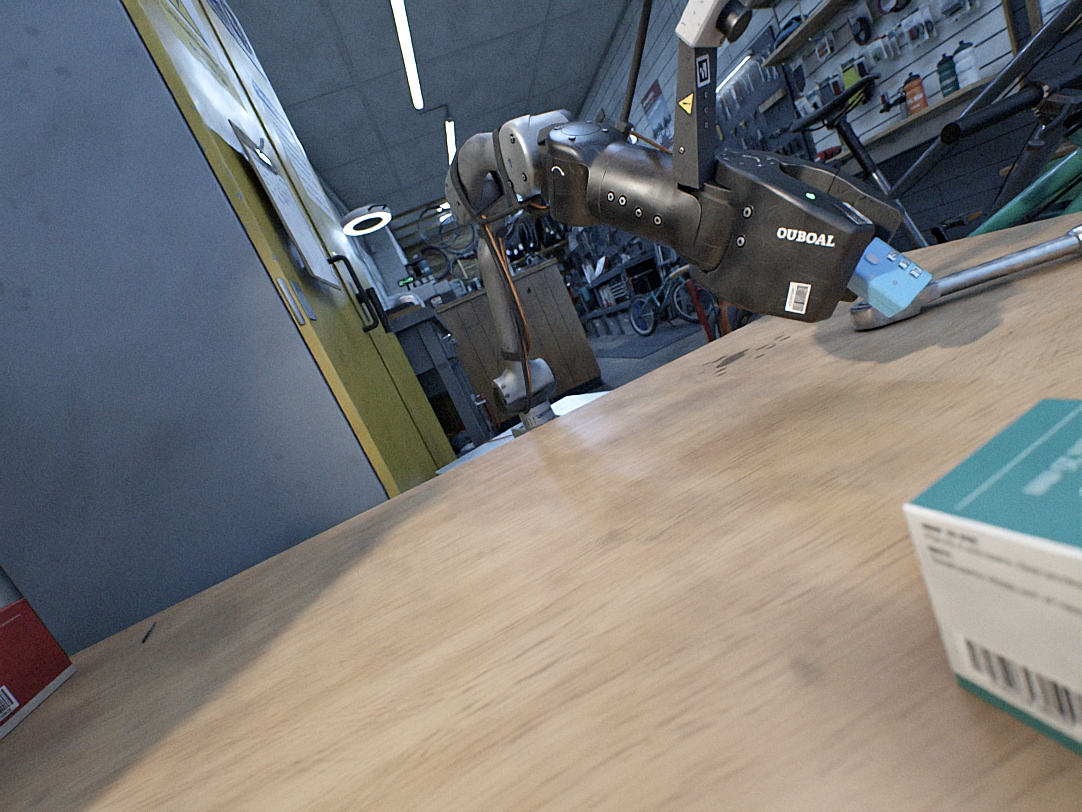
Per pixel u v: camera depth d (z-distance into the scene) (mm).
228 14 1119
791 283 269
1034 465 99
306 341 640
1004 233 527
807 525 195
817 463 237
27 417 575
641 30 325
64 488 591
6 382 567
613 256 7026
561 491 351
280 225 717
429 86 4132
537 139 403
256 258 615
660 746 132
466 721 172
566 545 267
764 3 2840
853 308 410
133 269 585
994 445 110
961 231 2468
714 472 275
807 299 268
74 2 547
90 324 581
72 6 547
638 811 118
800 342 459
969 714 108
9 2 534
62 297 572
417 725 181
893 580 151
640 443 378
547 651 189
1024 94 469
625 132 382
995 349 272
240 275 613
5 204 550
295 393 641
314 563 448
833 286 258
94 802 224
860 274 263
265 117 992
